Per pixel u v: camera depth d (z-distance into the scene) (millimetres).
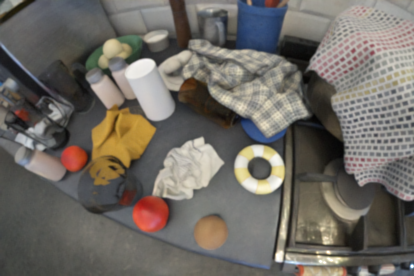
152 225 197
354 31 146
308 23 357
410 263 162
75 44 366
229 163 276
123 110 312
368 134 173
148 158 294
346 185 225
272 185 235
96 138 316
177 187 258
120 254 922
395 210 200
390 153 141
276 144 285
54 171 261
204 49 384
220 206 241
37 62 275
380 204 216
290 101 271
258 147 270
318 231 218
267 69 324
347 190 221
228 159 280
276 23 293
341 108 195
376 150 161
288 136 302
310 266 305
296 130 304
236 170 256
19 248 885
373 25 144
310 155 287
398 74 111
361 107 169
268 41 333
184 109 346
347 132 203
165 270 865
